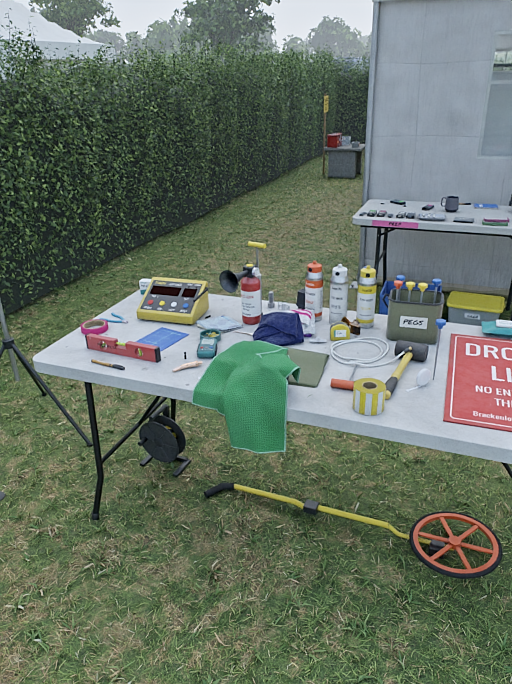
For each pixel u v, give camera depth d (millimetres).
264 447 1656
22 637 1782
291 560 2034
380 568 1991
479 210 3693
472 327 2053
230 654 1712
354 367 1782
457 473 2443
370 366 1797
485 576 1949
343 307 2058
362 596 1888
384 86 3897
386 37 3767
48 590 1942
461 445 1444
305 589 1919
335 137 8830
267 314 2058
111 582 1966
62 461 2590
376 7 3687
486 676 1630
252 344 1887
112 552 2089
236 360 1845
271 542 2113
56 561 2057
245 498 2313
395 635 1755
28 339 3764
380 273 4480
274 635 1766
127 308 2304
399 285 1901
